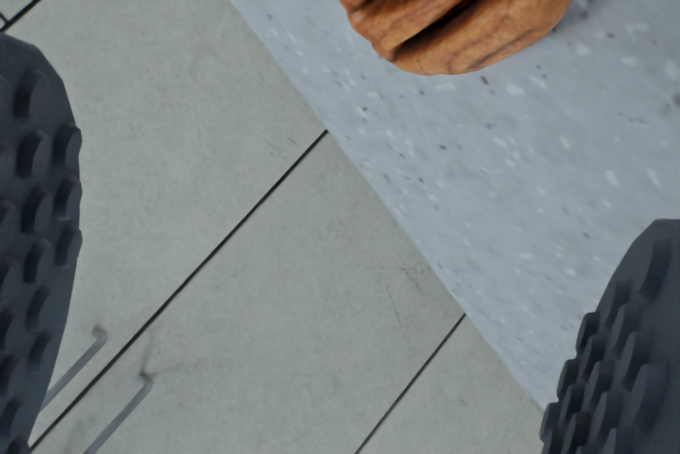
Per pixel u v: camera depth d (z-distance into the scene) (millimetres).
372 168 154
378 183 156
